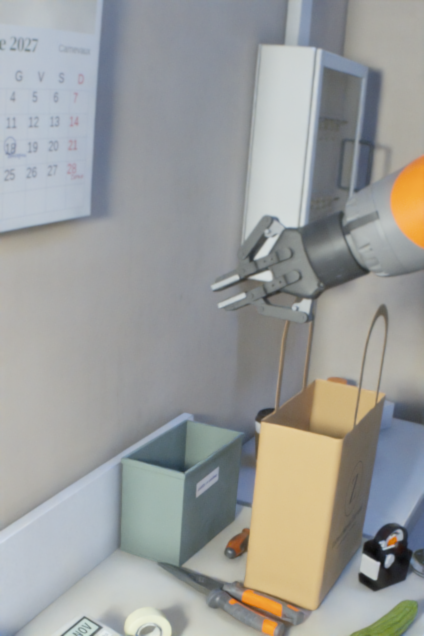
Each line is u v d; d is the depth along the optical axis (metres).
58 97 0.820
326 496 1.086
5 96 0.745
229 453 1.290
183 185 1.174
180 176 1.157
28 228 0.885
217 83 1.162
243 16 1.160
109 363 1.141
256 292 0.915
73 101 0.846
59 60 0.796
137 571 1.230
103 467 1.191
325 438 1.051
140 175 1.059
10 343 0.924
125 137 0.995
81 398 1.101
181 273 1.255
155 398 1.300
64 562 1.143
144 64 0.972
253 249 0.920
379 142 1.678
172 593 1.186
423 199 0.759
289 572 1.162
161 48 0.992
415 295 1.810
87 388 1.107
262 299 0.919
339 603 1.196
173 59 1.029
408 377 1.904
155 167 1.086
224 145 1.251
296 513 1.116
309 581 1.154
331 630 1.136
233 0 1.114
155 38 0.971
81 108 0.864
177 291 1.261
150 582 1.207
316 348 1.963
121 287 1.108
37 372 0.991
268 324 1.660
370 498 1.531
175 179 1.147
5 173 0.791
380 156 1.692
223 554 1.291
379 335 1.887
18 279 0.900
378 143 1.680
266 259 0.892
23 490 1.038
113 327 1.121
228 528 1.365
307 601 1.169
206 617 1.141
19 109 0.772
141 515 1.231
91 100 0.875
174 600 1.171
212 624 1.128
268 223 0.883
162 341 1.265
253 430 1.753
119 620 1.120
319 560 1.133
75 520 1.139
